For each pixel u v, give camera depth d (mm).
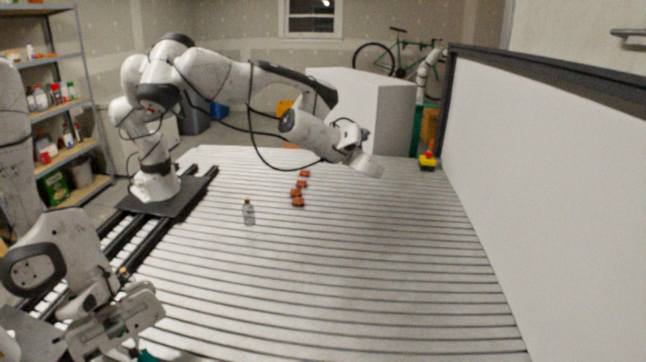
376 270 786
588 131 422
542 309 507
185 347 551
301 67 4711
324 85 749
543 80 563
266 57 4708
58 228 380
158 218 976
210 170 1253
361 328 620
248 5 4313
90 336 408
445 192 1171
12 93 335
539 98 584
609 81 340
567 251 461
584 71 387
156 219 963
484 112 909
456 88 1199
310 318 653
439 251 850
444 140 1368
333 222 983
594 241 392
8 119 327
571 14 569
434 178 1284
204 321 618
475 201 957
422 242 890
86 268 404
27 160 377
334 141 744
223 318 644
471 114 1028
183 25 4256
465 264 799
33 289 336
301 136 708
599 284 365
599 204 389
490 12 3758
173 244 852
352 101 1604
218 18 4472
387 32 4225
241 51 4710
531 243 592
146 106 621
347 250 860
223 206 1053
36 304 578
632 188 321
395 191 1175
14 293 324
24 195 409
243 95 669
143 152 927
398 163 1414
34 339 462
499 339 572
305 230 951
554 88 523
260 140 3874
